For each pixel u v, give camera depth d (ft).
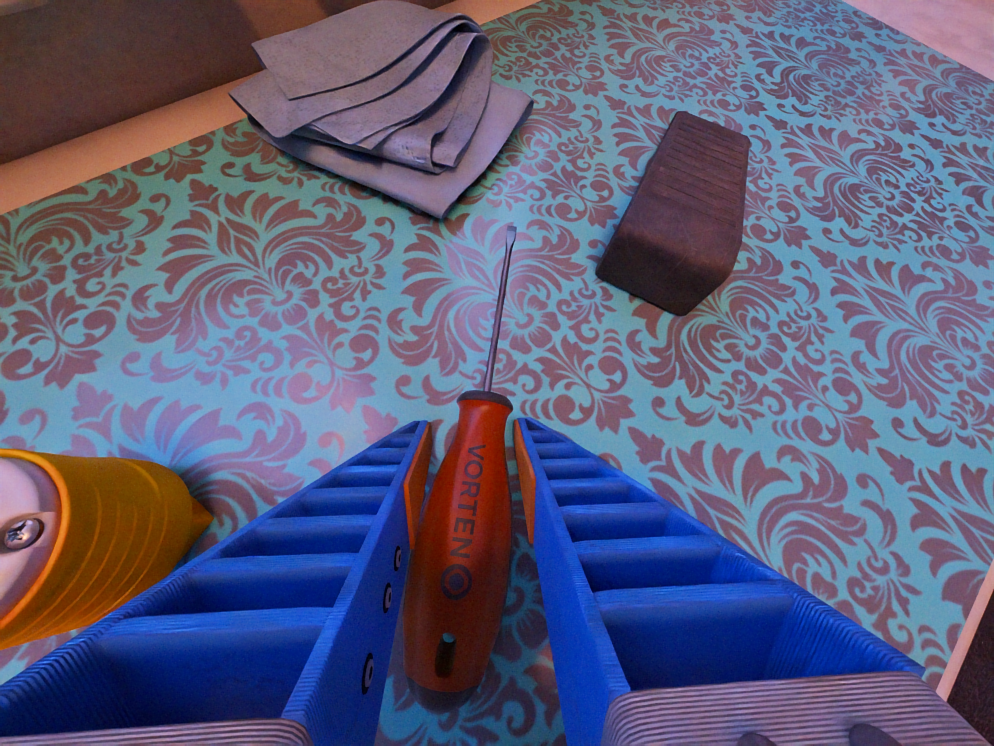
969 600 0.362
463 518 0.279
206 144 0.519
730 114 0.639
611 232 0.513
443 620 0.254
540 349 0.433
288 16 0.580
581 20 0.720
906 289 0.513
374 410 0.390
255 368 0.398
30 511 0.211
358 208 0.495
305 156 0.489
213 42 0.544
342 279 0.450
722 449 0.403
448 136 0.500
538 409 0.404
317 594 0.166
